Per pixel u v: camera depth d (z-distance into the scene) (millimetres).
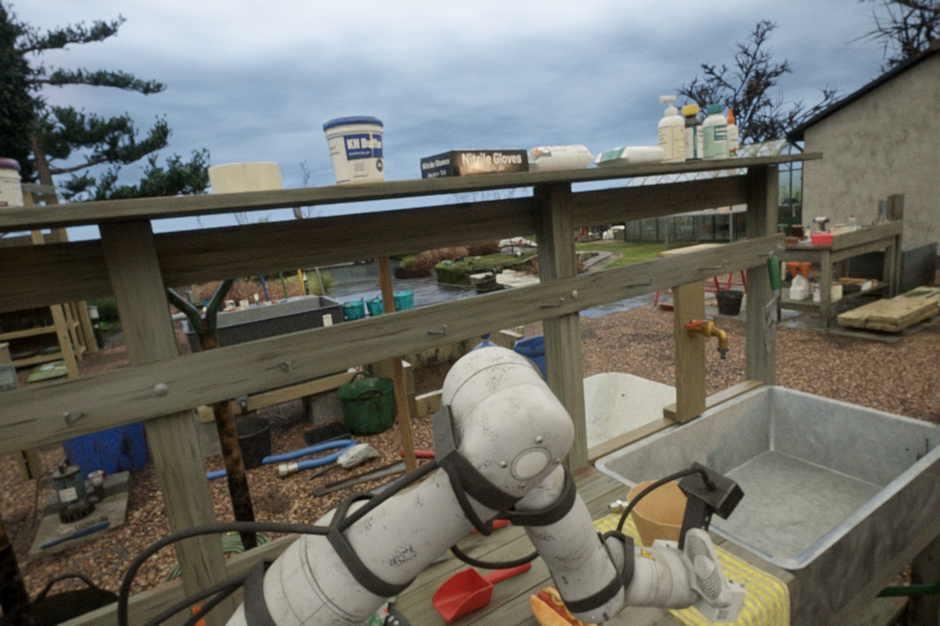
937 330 4660
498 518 466
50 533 2785
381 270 1143
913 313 4662
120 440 3400
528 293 1165
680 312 1451
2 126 8966
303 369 923
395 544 386
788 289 6971
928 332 4632
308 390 3825
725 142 1409
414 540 386
